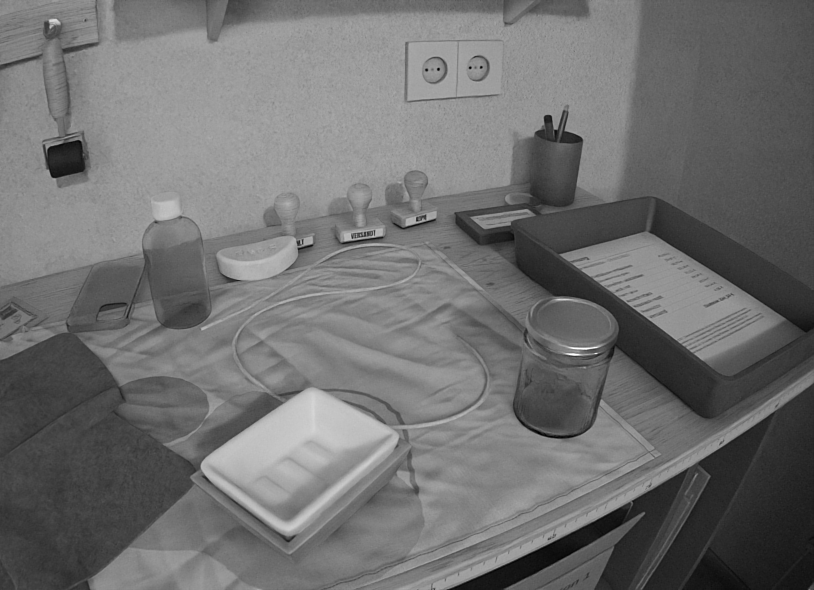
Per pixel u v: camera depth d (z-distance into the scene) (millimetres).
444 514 418
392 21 770
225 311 641
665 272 710
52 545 359
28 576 327
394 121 846
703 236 729
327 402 452
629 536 722
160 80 680
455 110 878
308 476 415
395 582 369
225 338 599
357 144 839
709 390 477
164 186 747
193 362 564
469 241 790
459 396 530
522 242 699
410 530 406
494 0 814
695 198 1147
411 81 815
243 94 736
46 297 662
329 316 636
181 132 724
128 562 366
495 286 693
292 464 424
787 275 615
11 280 703
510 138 943
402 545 394
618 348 591
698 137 1099
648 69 996
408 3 766
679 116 1086
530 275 705
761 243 1012
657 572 901
